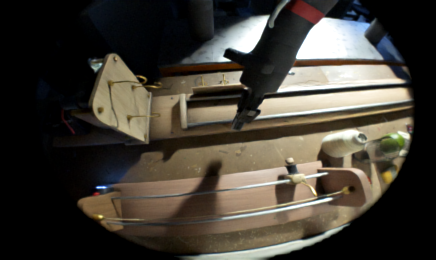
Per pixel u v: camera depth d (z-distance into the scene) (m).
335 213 0.318
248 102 0.287
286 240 0.291
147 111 0.414
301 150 0.400
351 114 0.432
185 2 0.463
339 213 0.317
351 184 0.252
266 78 0.258
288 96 0.460
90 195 0.328
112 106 0.262
